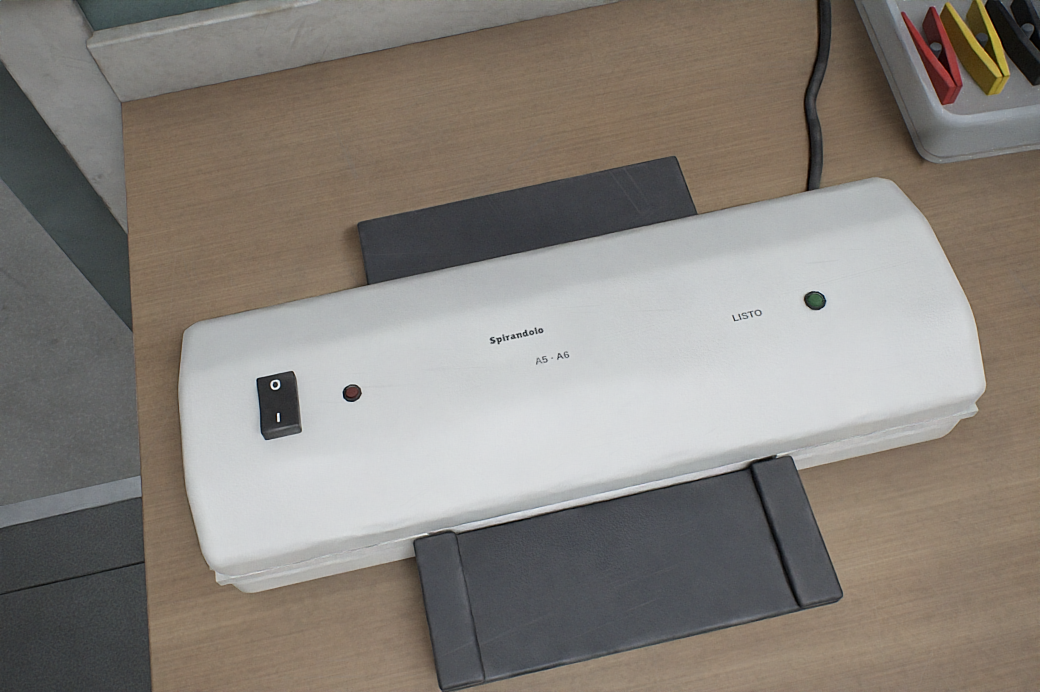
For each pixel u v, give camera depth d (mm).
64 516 1412
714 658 454
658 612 431
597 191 532
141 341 546
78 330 1549
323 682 459
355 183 586
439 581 437
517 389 430
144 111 620
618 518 451
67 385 1506
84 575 1375
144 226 581
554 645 428
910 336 434
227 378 441
